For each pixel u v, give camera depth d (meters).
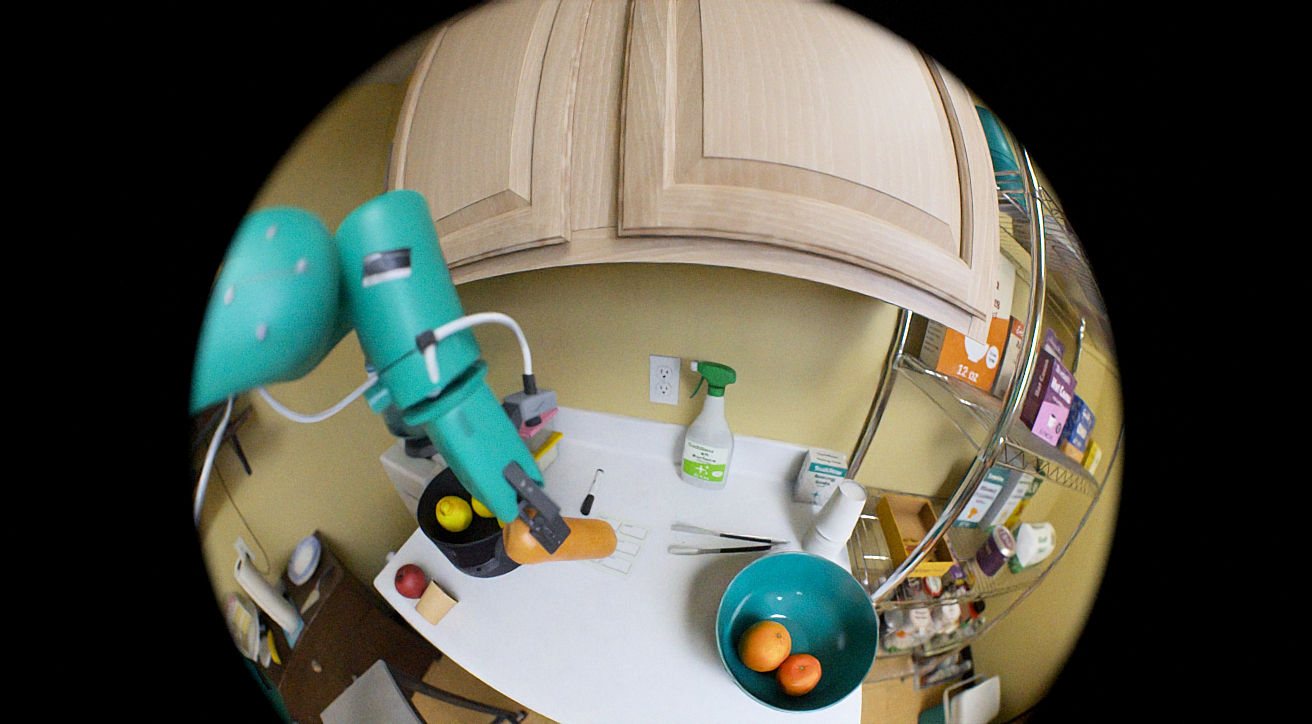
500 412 0.170
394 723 0.160
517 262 0.275
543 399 0.229
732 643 0.337
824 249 0.182
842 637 0.304
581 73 0.121
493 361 0.748
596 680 0.309
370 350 0.106
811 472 0.559
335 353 0.585
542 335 0.662
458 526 0.462
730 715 0.263
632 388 0.679
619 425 0.721
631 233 0.220
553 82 0.120
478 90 0.113
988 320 0.147
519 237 0.238
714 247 0.225
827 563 0.362
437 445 0.162
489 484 0.168
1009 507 0.351
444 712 0.619
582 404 0.744
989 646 0.444
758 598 0.392
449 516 0.445
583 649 0.349
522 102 0.139
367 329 0.097
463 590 0.399
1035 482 0.312
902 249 0.151
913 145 0.080
